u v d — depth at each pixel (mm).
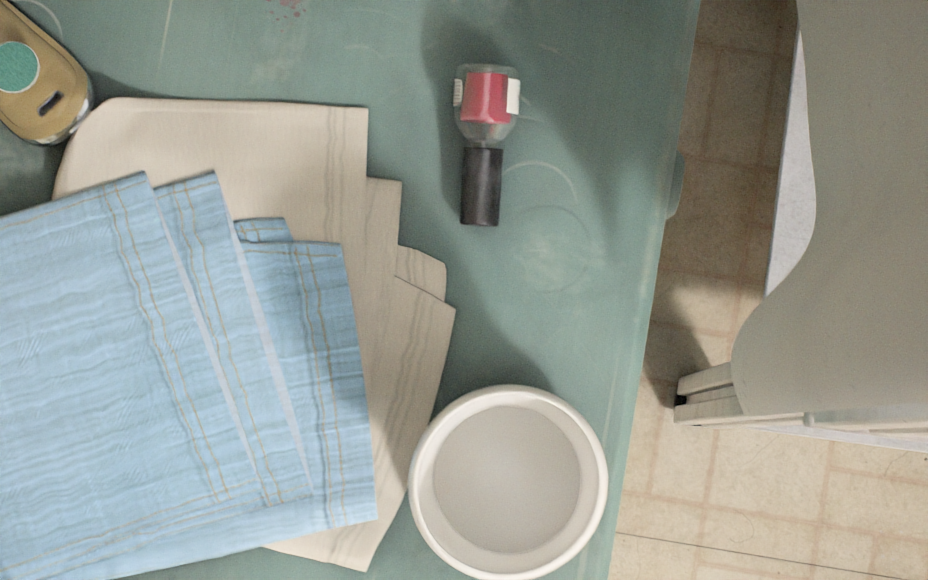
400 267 1022
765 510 1832
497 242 1026
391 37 1033
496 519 1007
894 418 753
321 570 1016
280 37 1033
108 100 1017
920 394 560
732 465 1835
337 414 1007
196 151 1023
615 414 1020
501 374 1022
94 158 1018
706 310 1844
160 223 1011
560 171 1028
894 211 702
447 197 1028
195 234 1011
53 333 1005
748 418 1338
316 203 1018
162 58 1033
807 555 1829
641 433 1837
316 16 1034
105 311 1007
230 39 1034
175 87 1032
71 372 1005
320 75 1032
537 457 1009
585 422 913
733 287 1845
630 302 1024
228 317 1008
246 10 1034
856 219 811
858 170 837
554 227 1026
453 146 1029
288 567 1016
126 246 1009
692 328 1843
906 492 1832
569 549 906
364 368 1015
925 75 700
